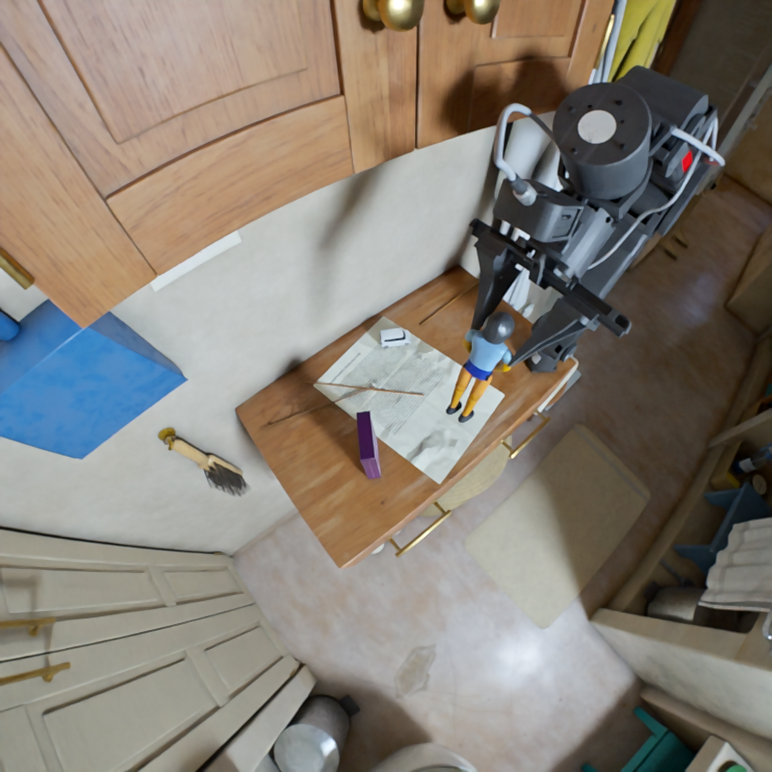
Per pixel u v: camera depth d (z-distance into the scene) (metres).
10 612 0.309
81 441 0.385
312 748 0.723
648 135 0.148
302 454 0.588
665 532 1.182
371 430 0.476
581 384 1.566
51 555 0.444
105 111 0.117
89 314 0.182
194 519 0.832
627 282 1.890
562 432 1.458
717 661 0.507
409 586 1.192
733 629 0.706
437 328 0.704
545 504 1.308
